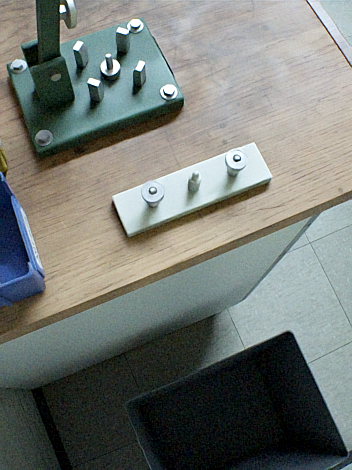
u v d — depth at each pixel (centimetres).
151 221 50.2
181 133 54.7
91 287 49.2
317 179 53.4
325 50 58.9
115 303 65.6
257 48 58.6
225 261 70.3
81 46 52.1
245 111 55.8
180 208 50.7
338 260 145.5
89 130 52.3
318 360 136.3
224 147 54.3
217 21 59.7
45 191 52.1
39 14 41.6
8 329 47.6
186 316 109.6
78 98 53.4
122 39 53.2
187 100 56.0
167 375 134.2
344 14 174.6
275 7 60.7
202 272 70.7
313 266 144.7
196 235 51.1
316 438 107.2
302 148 54.5
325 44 59.2
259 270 91.9
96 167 53.1
